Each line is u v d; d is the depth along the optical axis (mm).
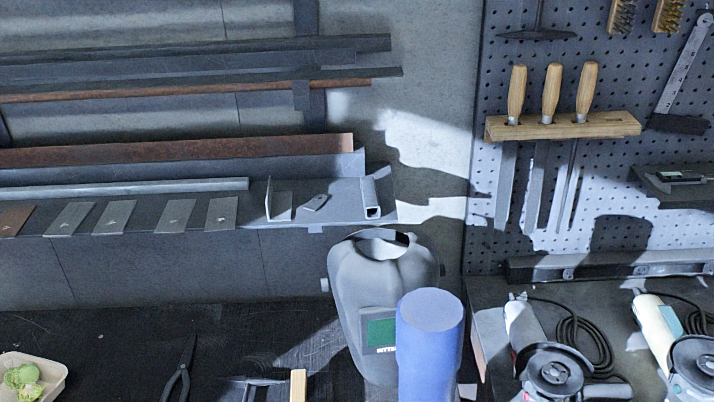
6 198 1021
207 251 1212
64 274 1243
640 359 1020
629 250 1201
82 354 1153
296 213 949
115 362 1132
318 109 1023
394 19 941
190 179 1022
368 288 917
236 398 1047
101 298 1284
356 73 839
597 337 1064
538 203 1081
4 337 1201
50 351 1163
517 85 935
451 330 676
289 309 1240
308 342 1157
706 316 1094
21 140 1056
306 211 953
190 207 976
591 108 1014
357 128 1053
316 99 1012
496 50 952
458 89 1012
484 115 1020
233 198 994
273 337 1172
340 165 1024
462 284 1275
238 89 798
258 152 1014
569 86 990
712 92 999
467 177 1116
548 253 1202
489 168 1082
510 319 1048
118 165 1019
